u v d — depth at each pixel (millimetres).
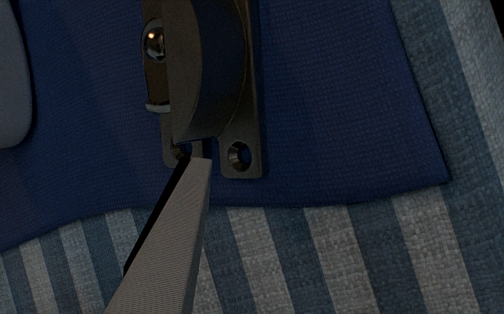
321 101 183
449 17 166
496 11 1059
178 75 185
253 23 191
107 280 244
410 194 174
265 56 193
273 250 200
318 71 183
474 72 164
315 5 182
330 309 191
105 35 230
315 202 189
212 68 183
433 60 167
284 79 190
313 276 193
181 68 184
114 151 232
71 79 242
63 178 249
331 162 184
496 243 163
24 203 263
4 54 246
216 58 184
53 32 245
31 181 259
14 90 247
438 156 166
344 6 177
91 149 239
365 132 177
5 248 276
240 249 207
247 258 206
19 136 250
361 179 179
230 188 205
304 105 186
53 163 251
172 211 115
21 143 260
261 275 204
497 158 163
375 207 180
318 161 186
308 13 183
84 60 237
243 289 208
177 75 185
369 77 175
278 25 190
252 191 201
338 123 181
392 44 171
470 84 165
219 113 192
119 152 231
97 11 230
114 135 232
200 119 188
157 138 220
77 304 255
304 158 189
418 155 169
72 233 252
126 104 227
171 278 99
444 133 167
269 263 202
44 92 251
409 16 169
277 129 193
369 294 184
